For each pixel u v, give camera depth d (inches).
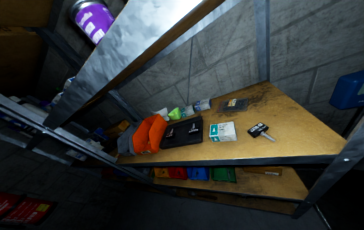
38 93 38.56
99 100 33.40
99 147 36.22
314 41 14.84
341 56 15.34
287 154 9.44
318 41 14.76
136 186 55.07
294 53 16.18
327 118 22.42
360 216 20.81
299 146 9.43
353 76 14.53
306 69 17.27
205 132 17.06
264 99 15.89
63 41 22.22
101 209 51.34
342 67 16.17
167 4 4.15
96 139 46.20
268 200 27.48
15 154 35.68
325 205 23.70
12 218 29.95
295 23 14.07
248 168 20.72
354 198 22.56
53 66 27.96
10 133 35.87
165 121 25.32
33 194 36.65
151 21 4.63
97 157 24.33
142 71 23.17
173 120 26.28
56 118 13.72
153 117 25.12
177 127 22.53
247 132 12.78
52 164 41.91
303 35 14.66
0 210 28.59
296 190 16.97
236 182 21.45
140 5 4.34
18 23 17.35
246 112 15.77
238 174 22.82
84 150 22.65
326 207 23.45
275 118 12.65
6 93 31.11
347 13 12.65
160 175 33.51
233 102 18.11
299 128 10.52
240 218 30.81
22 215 31.10
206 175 24.05
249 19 14.65
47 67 28.64
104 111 37.92
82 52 23.45
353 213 21.39
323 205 23.83
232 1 13.55
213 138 14.08
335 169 9.12
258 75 19.38
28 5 16.06
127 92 29.07
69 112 11.89
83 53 23.57
